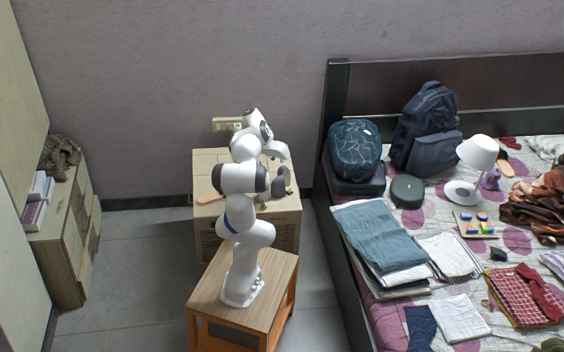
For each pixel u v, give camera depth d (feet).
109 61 8.898
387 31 9.207
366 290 8.007
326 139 10.099
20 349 7.646
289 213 8.786
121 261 10.144
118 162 10.304
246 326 7.524
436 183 9.706
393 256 7.865
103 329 9.099
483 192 9.585
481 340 7.397
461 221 8.958
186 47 8.899
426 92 9.363
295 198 8.958
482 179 9.707
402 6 8.946
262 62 9.265
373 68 9.415
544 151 10.278
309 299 9.682
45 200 8.659
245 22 8.743
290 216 8.838
